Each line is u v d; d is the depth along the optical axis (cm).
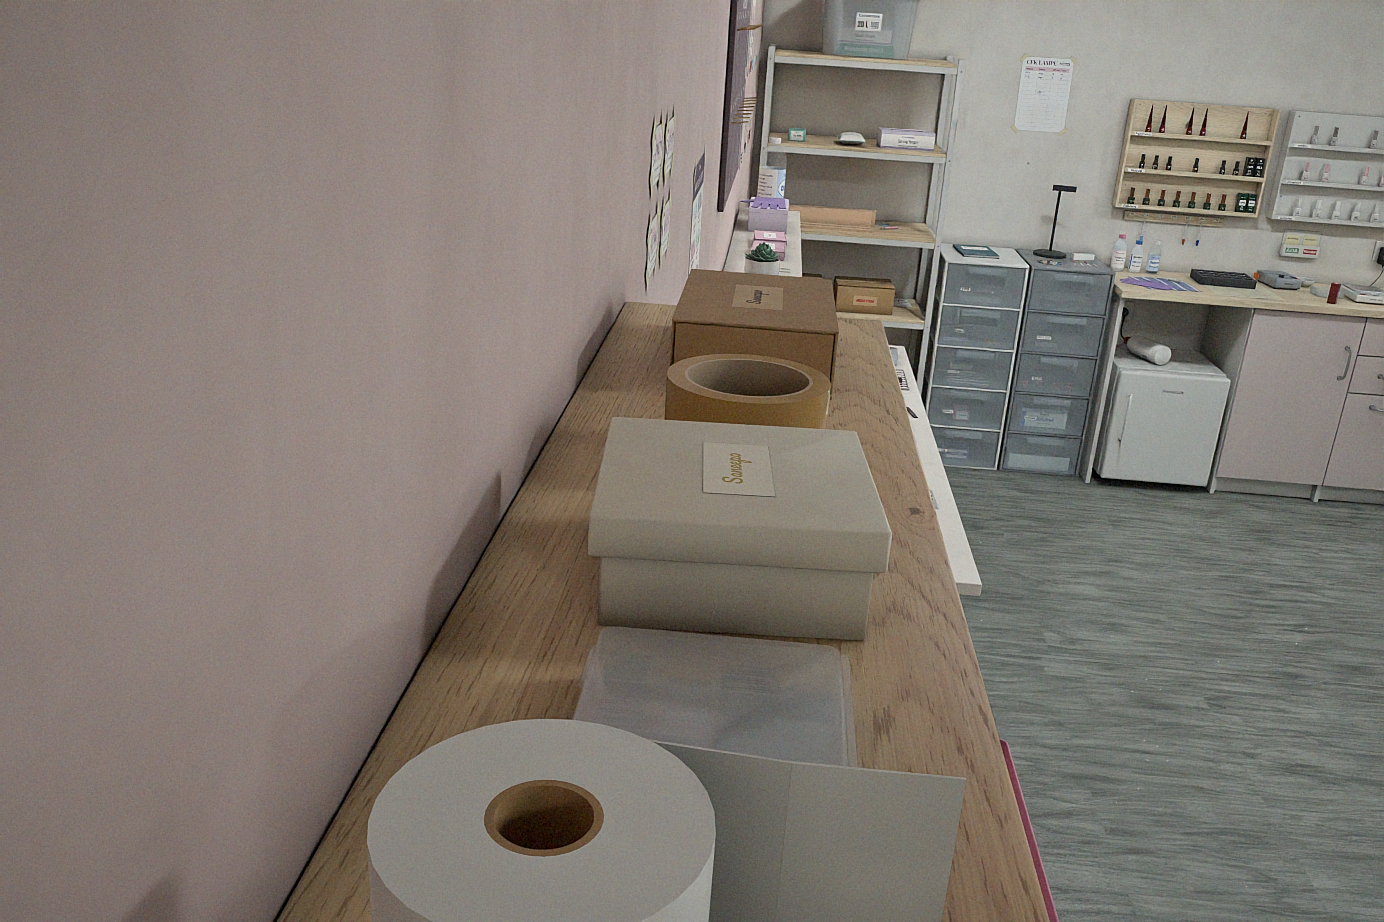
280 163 29.0
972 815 38.5
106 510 22.4
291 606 32.1
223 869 29.0
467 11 44.5
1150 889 267.5
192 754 26.9
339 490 35.1
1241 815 294.9
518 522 57.7
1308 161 492.3
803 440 55.8
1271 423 486.9
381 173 36.4
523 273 58.7
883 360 88.3
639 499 48.1
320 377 32.8
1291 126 483.9
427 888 22.4
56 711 21.3
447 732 41.1
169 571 25.1
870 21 457.1
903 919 28.5
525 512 58.8
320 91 31.1
